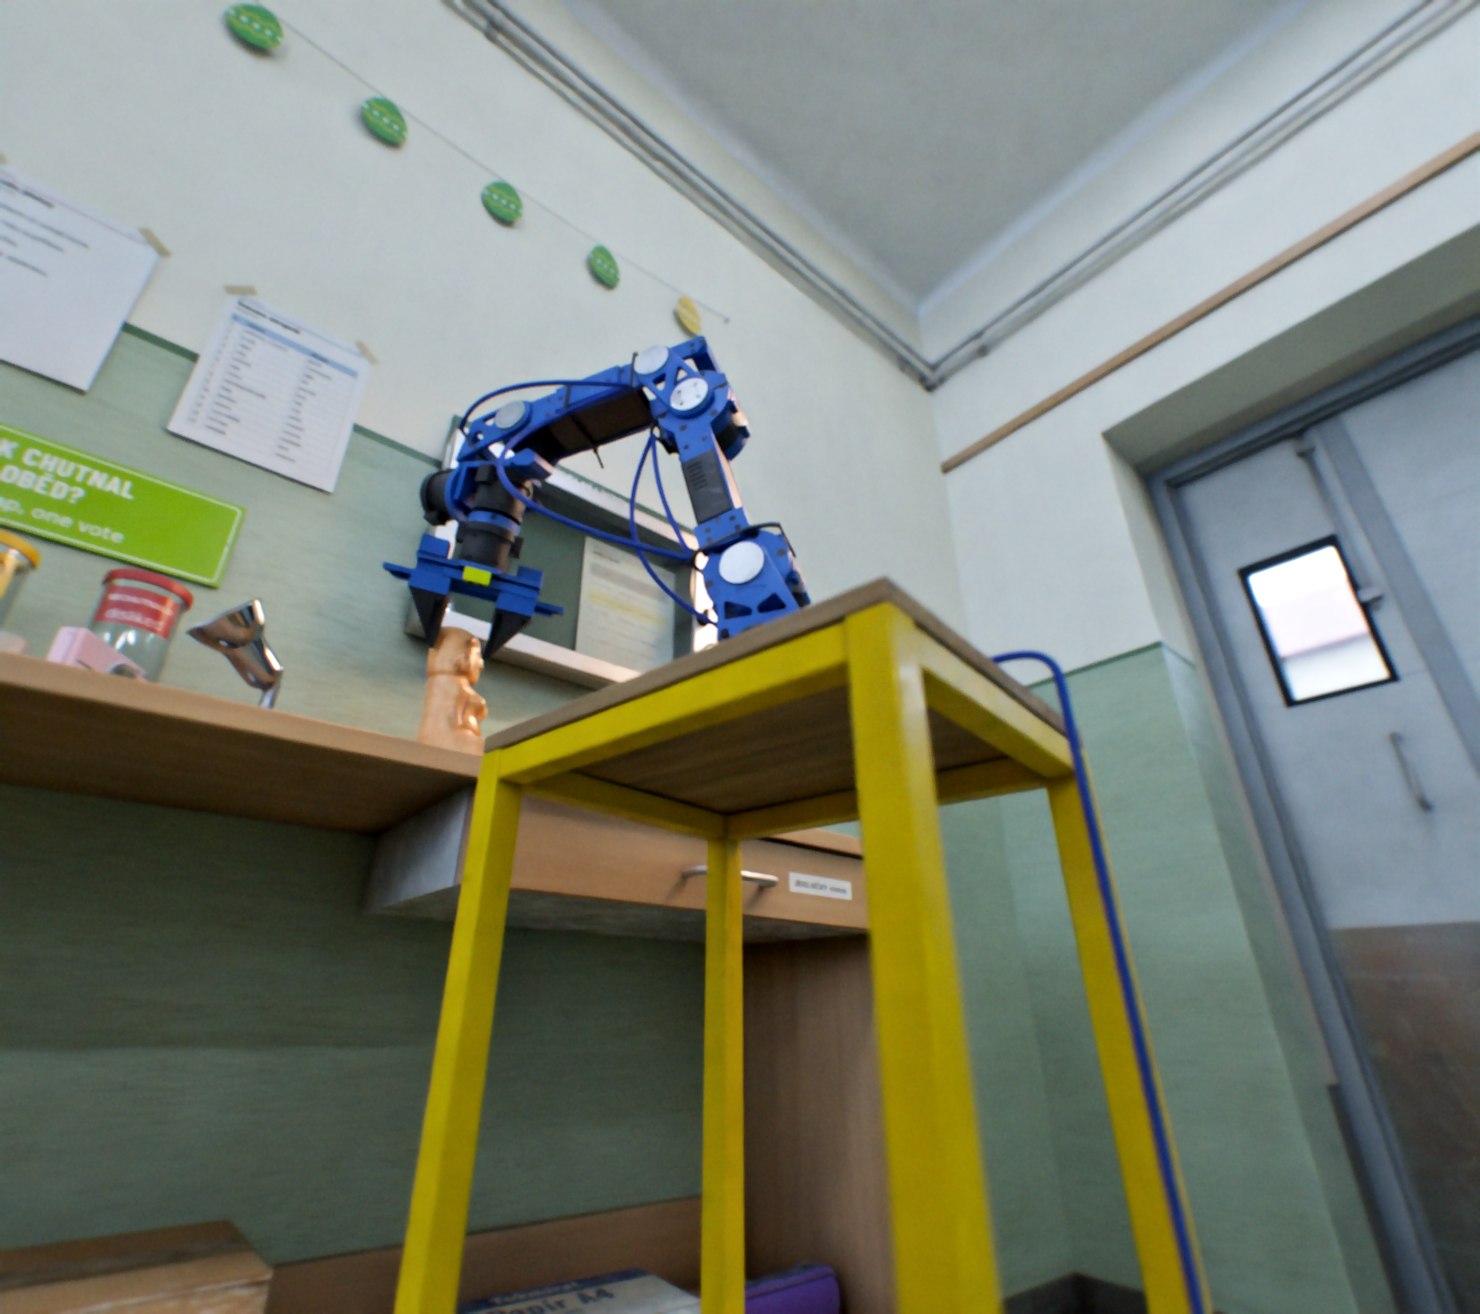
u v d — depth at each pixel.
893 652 0.356
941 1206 0.261
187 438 0.994
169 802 0.819
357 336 1.219
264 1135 0.800
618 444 1.532
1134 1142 0.449
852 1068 1.015
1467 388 1.737
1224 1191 1.405
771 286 2.191
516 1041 1.000
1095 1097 1.622
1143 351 2.041
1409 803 1.612
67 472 0.888
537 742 0.553
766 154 2.363
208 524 0.969
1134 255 2.163
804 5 2.012
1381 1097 1.510
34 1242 0.672
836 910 0.978
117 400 0.955
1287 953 1.612
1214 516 2.110
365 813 0.853
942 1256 0.256
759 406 1.925
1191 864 1.603
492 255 1.485
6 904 0.735
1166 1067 1.534
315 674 0.996
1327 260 1.735
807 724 0.531
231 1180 0.771
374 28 1.491
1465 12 1.653
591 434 0.858
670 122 2.139
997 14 2.024
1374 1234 1.388
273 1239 0.776
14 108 0.997
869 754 0.345
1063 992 1.737
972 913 1.763
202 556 0.951
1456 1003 1.472
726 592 0.624
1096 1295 1.513
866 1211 0.938
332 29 1.417
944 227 2.574
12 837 0.754
